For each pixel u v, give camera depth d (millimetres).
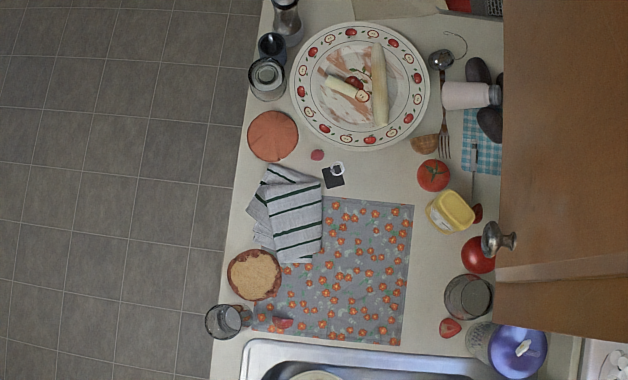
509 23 513
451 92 1002
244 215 1018
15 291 1881
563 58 376
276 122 1028
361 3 1092
